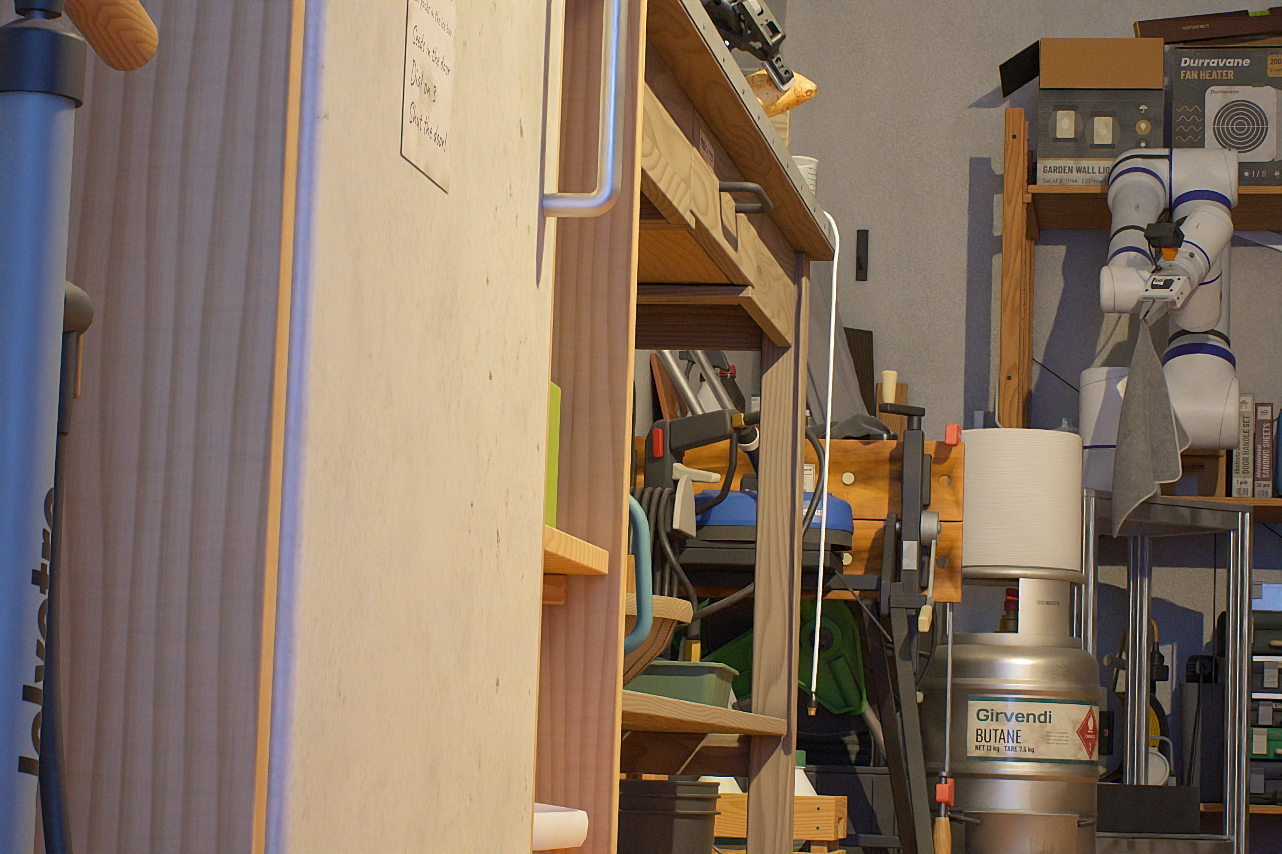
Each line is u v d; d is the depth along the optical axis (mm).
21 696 1142
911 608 4657
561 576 2233
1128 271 6441
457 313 1684
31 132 1161
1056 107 7170
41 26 1165
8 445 1148
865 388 7573
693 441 4590
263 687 1353
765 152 2956
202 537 1361
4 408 1149
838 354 7423
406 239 1569
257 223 1373
